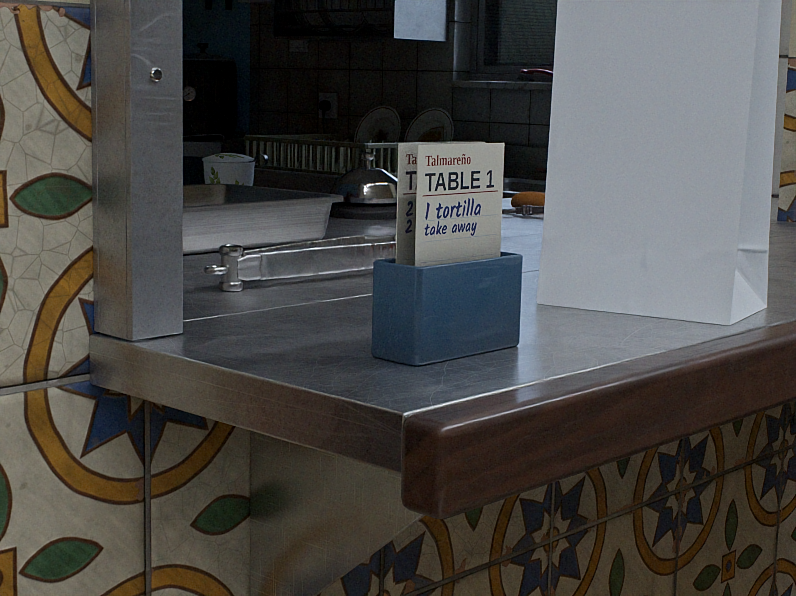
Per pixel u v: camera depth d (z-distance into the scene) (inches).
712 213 31.64
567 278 33.49
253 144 153.40
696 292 31.86
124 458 29.77
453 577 39.09
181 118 27.98
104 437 29.30
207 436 31.47
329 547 30.87
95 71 27.71
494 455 22.63
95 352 28.46
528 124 154.83
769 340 29.80
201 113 177.52
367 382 24.64
